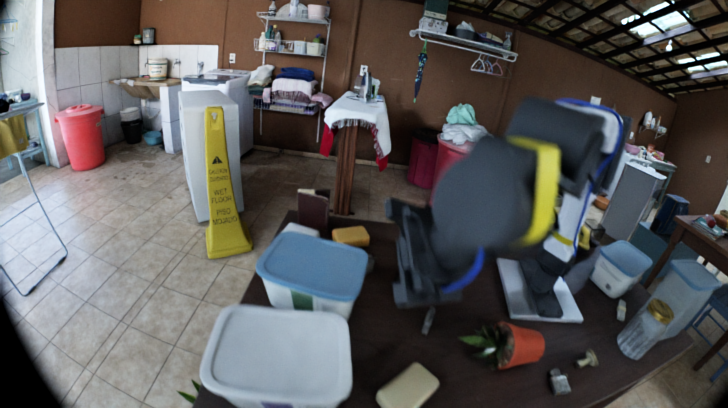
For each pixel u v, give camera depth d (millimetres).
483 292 531
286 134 3020
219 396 228
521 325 439
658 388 642
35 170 1252
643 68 2885
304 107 2732
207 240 1384
